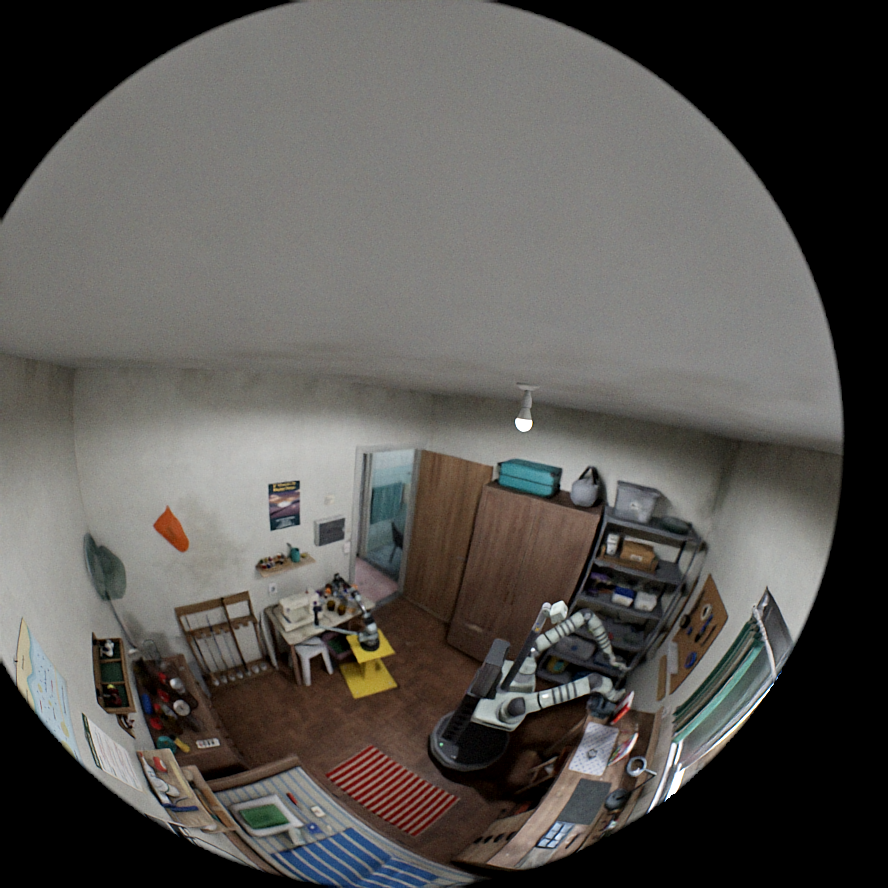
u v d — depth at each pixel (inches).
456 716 46.29
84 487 37.58
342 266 8.76
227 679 63.71
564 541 71.08
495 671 42.04
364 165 3.66
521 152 2.66
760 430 14.82
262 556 78.73
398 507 193.92
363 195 4.71
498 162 3.10
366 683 78.92
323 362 40.38
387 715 64.83
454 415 122.27
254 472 74.05
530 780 29.80
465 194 4.33
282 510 82.13
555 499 78.19
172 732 20.63
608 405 46.97
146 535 51.28
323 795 23.89
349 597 93.84
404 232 6.31
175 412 55.23
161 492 54.44
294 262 8.31
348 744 50.68
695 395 15.49
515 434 103.00
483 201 4.45
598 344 12.66
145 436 50.03
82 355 20.75
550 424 92.96
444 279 9.23
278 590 84.19
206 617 61.80
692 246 2.55
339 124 2.46
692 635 30.04
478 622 91.09
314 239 6.78
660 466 63.96
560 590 70.51
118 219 3.06
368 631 76.81
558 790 14.05
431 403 128.15
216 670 65.26
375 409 104.02
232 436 67.77
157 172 2.27
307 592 80.41
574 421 86.46
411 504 134.11
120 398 43.68
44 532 16.10
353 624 87.26
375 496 175.31
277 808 15.22
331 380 88.05
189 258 6.72
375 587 144.64
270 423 75.53
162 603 53.54
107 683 14.23
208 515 64.87
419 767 42.70
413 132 2.67
